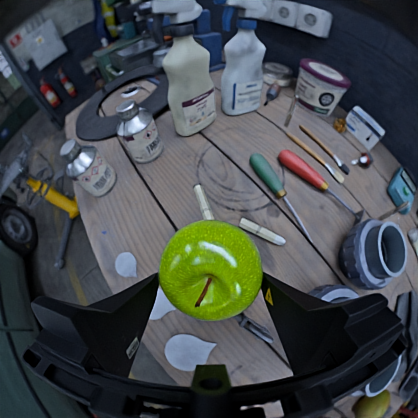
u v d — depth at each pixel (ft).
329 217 0.785
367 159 0.817
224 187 0.878
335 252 0.714
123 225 0.826
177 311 0.663
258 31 1.224
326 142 0.987
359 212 0.759
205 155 0.965
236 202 0.844
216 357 0.574
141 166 0.964
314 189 0.850
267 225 0.791
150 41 2.422
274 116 1.089
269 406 0.436
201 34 1.101
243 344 0.593
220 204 0.844
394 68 0.480
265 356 0.560
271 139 0.996
